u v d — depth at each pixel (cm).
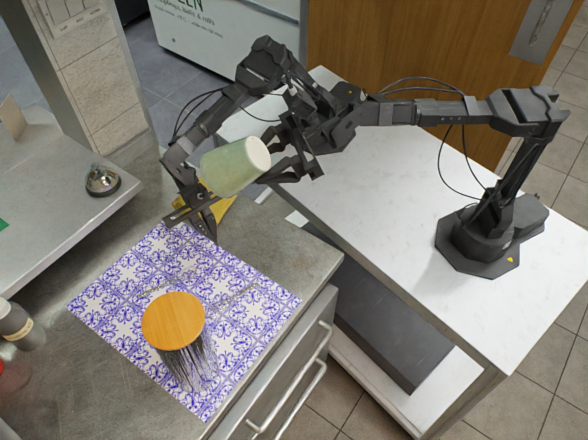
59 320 106.6
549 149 262.7
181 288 111.5
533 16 147.2
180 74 301.4
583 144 265.2
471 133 188.9
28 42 103.8
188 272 114.2
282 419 156.6
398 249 117.7
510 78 164.7
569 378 186.0
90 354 101.9
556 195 242.6
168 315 79.8
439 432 142.5
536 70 157.9
